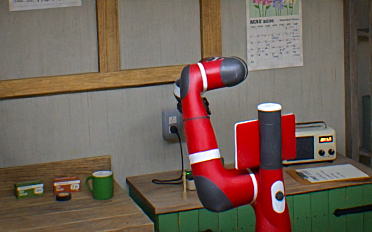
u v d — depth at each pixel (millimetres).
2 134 3607
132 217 3211
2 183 3597
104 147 3764
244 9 3949
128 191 3816
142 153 3827
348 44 4093
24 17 3604
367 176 3699
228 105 3955
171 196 3511
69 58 3682
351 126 4112
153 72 3778
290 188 3574
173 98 3859
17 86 3576
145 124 3822
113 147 3778
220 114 3944
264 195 2978
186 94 2998
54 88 3631
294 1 4028
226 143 3964
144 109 3815
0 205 3399
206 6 3842
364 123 4130
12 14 3586
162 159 3861
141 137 3820
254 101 3999
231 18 3929
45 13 3633
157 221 3407
